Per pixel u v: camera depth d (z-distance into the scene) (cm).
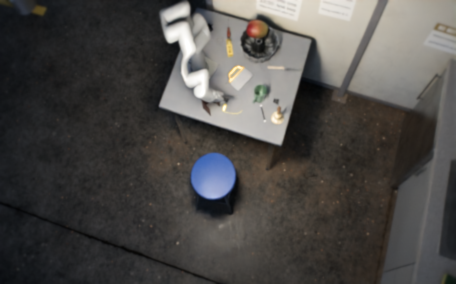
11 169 345.4
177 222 328.4
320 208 329.1
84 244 325.0
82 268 319.4
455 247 245.1
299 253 318.8
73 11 392.2
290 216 327.7
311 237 322.3
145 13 389.5
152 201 334.1
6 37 385.5
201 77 232.0
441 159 244.2
